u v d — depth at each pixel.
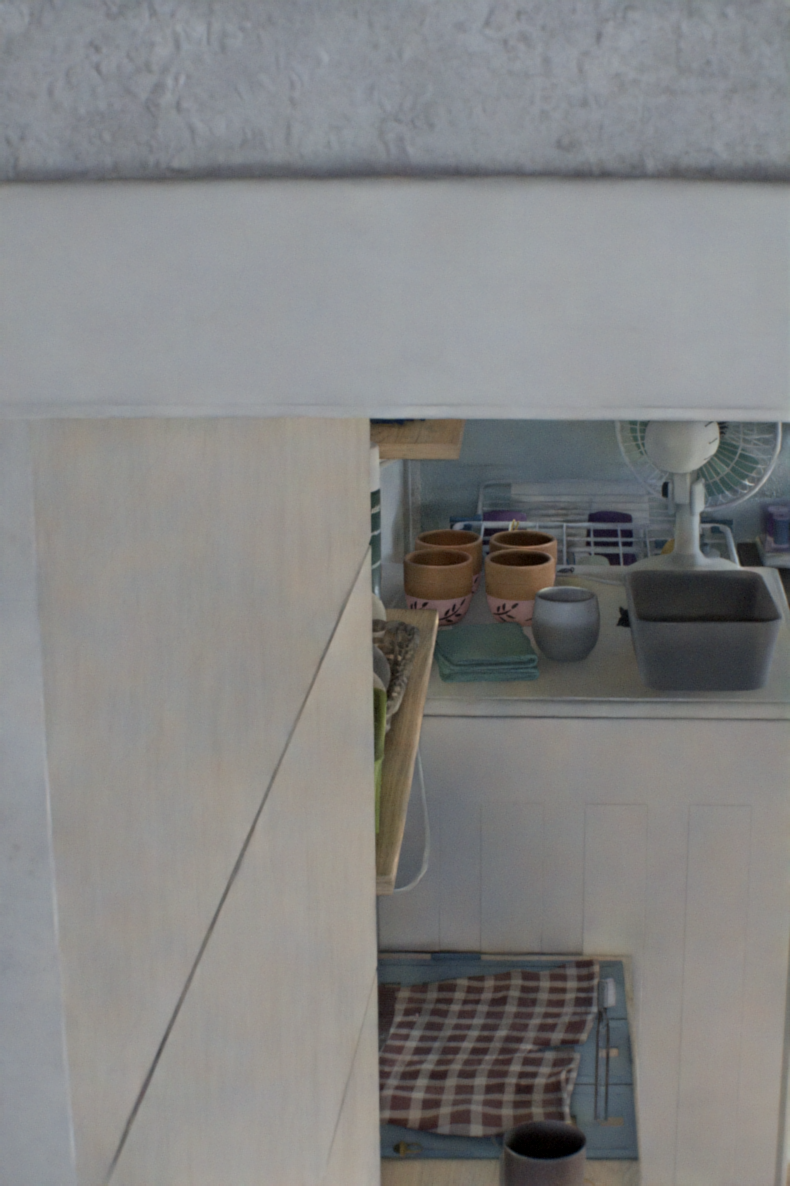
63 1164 0.892
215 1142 1.200
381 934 3.007
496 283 0.629
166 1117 1.071
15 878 0.859
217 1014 1.201
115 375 0.642
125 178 0.635
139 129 0.643
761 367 0.631
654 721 2.905
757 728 2.899
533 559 3.217
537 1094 2.592
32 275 0.636
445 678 2.973
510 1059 2.669
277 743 1.388
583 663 3.037
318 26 0.632
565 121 0.635
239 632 1.248
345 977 1.737
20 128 0.644
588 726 2.912
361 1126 1.859
